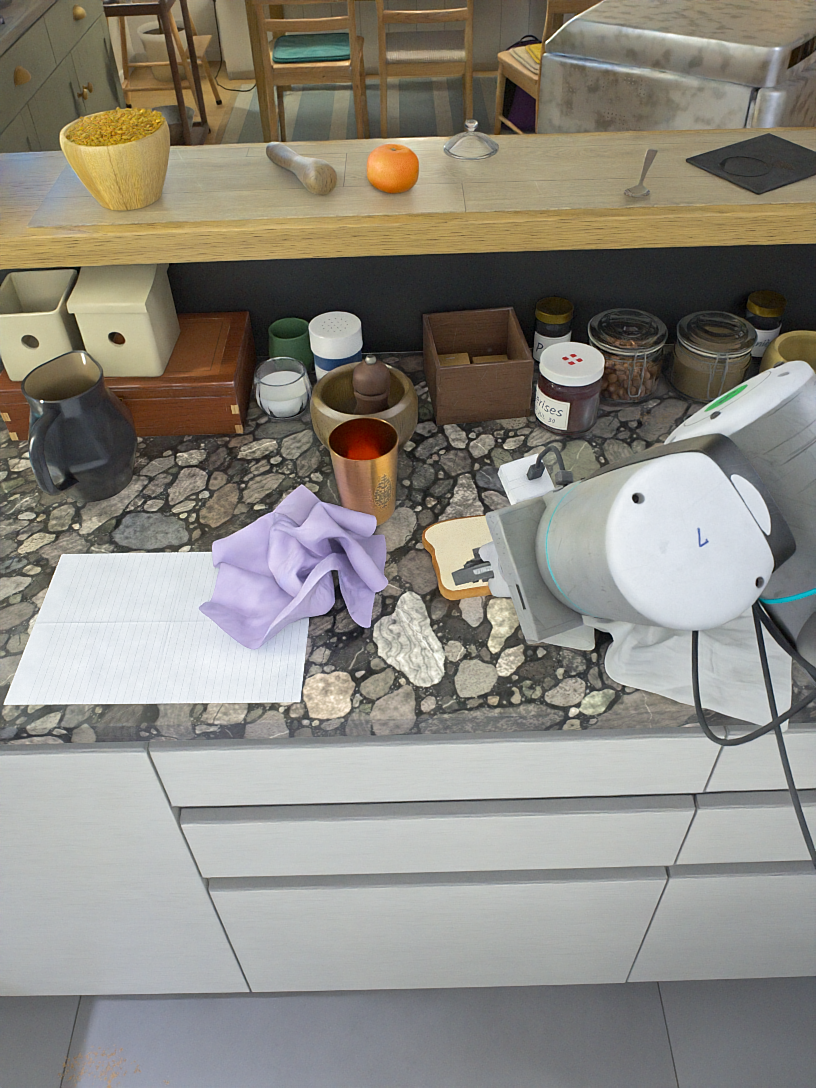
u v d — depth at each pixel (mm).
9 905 1185
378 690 887
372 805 1039
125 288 1086
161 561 1023
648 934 1283
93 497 1088
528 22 4746
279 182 1102
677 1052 1453
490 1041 1473
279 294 1249
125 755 929
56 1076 1452
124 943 1278
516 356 1209
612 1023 1487
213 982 1391
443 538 1018
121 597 985
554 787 986
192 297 1250
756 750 941
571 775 968
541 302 1237
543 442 1158
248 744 921
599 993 1522
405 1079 1437
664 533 476
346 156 1154
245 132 4367
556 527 573
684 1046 1459
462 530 1027
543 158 1132
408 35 3938
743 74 2133
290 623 952
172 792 983
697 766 959
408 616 955
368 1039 1481
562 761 948
